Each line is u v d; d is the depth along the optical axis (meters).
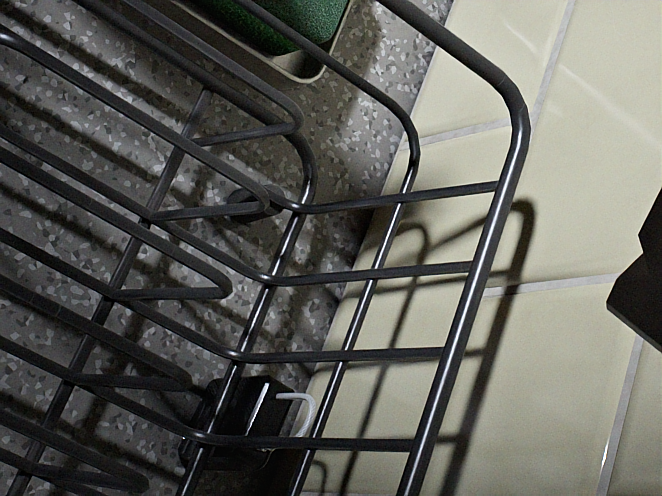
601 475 0.409
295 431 0.517
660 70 0.500
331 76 0.578
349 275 0.477
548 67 0.552
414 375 0.490
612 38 0.531
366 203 0.497
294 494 0.431
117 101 0.395
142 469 0.481
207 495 0.495
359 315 0.464
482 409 0.457
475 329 0.483
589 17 0.550
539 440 0.431
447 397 0.415
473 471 0.442
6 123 0.478
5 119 0.478
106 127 0.503
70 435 0.466
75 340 0.476
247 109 0.517
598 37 0.538
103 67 0.508
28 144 0.456
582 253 0.470
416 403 0.481
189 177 0.521
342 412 0.505
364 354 0.447
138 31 0.493
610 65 0.522
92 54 0.506
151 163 0.512
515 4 0.594
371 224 0.565
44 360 0.442
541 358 0.452
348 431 0.496
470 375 0.470
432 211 0.542
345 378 0.516
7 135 0.452
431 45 0.620
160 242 0.394
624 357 0.430
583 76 0.529
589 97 0.519
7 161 0.370
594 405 0.425
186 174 0.520
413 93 0.606
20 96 0.483
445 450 0.457
